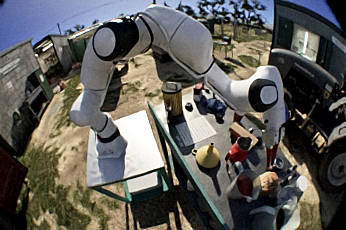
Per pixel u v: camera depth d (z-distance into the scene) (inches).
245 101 10.47
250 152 18.96
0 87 35.82
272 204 10.76
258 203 11.98
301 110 43.64
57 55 178.74
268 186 11.30
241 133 19.81
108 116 21.35
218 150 20.78
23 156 58.03
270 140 10.99
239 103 11.78
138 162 23.65
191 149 21.90
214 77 13.24
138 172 22.01
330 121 20.53
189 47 8.83
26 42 73.30
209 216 27.96
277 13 64.24
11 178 24.37
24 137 71.61
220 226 10.89
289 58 38.85
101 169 22.89
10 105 54.26
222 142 21.84
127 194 38.87
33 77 94.57
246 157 18.48
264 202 11.66
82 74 13.18
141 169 22.44
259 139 19.73
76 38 258.37
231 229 10.44
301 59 31.25
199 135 23.86
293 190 9.19
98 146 23.81
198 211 29.96
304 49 56.84
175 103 25.71
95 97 17.52
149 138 27.85
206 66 11.94
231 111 27.42
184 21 7.91
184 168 18.62
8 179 21.18
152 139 27.55
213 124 25.41
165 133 22.78
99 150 23.90
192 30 8.08
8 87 50.22
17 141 58.12
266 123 11.29
